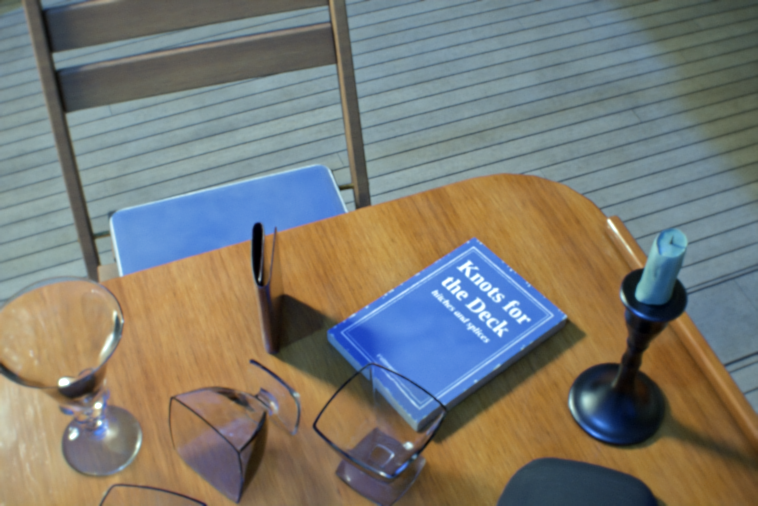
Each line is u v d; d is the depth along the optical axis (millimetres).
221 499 917
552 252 1111
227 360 1017
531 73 2456
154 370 1008
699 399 988
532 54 2505
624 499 888
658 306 837
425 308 1040
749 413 951
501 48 2519
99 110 2366
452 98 2393
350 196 2185
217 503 914
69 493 918
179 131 2317
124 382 999
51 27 1384
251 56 1469
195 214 1459
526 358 1020
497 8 2629
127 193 2189
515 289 1056
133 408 979
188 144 2289
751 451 949
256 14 1448
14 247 2088
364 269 1095
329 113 2357
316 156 2264
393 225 1136
